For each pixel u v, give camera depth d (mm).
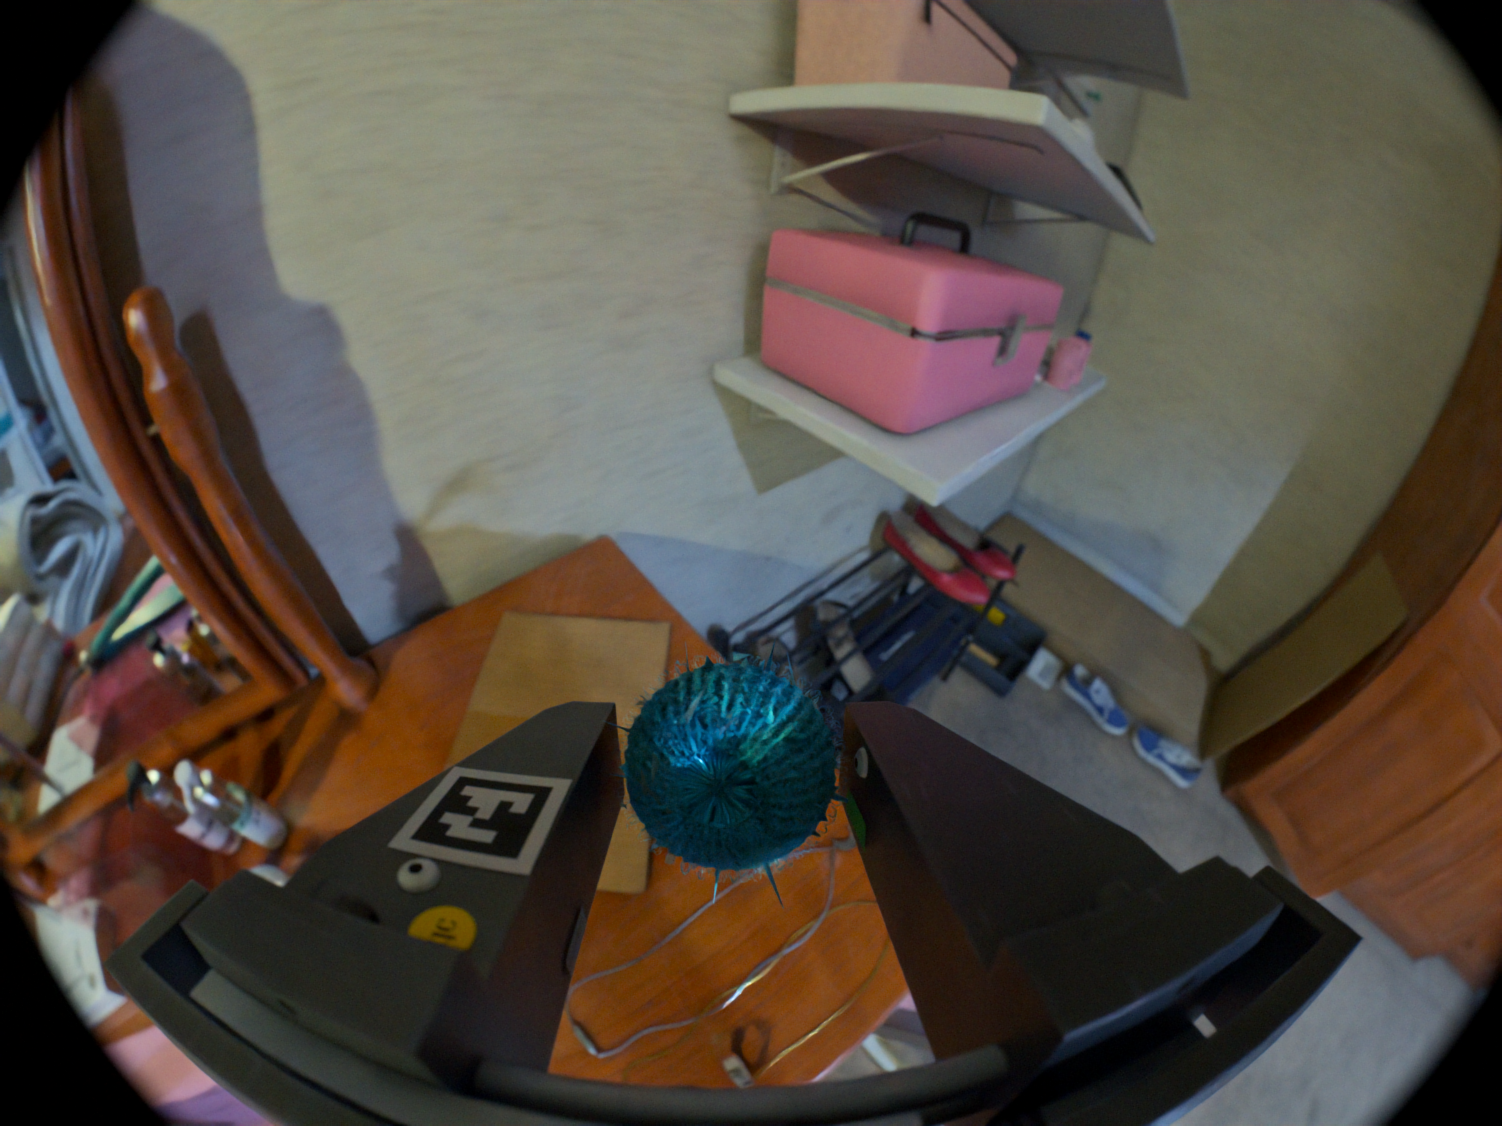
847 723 102
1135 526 1473
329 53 100
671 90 264
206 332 139
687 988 191
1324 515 893
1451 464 400
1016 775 73
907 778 74
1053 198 447
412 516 323
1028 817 61
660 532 550
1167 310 1098
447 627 353
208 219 106
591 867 71
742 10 241
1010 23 354
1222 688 1207
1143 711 1152
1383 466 680
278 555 203
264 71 77
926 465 346
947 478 336
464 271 256
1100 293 1243
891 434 377
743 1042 169
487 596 385
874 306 327
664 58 241
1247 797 852
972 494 1380
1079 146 204
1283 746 784
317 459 241
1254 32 386
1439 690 351
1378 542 696
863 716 98
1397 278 450
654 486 505
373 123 151
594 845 74
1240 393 1015
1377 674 528
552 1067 140
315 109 118
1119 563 1571
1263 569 1119
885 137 333
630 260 341
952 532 968
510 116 208
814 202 423
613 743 96
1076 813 60
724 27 245
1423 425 526
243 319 157
